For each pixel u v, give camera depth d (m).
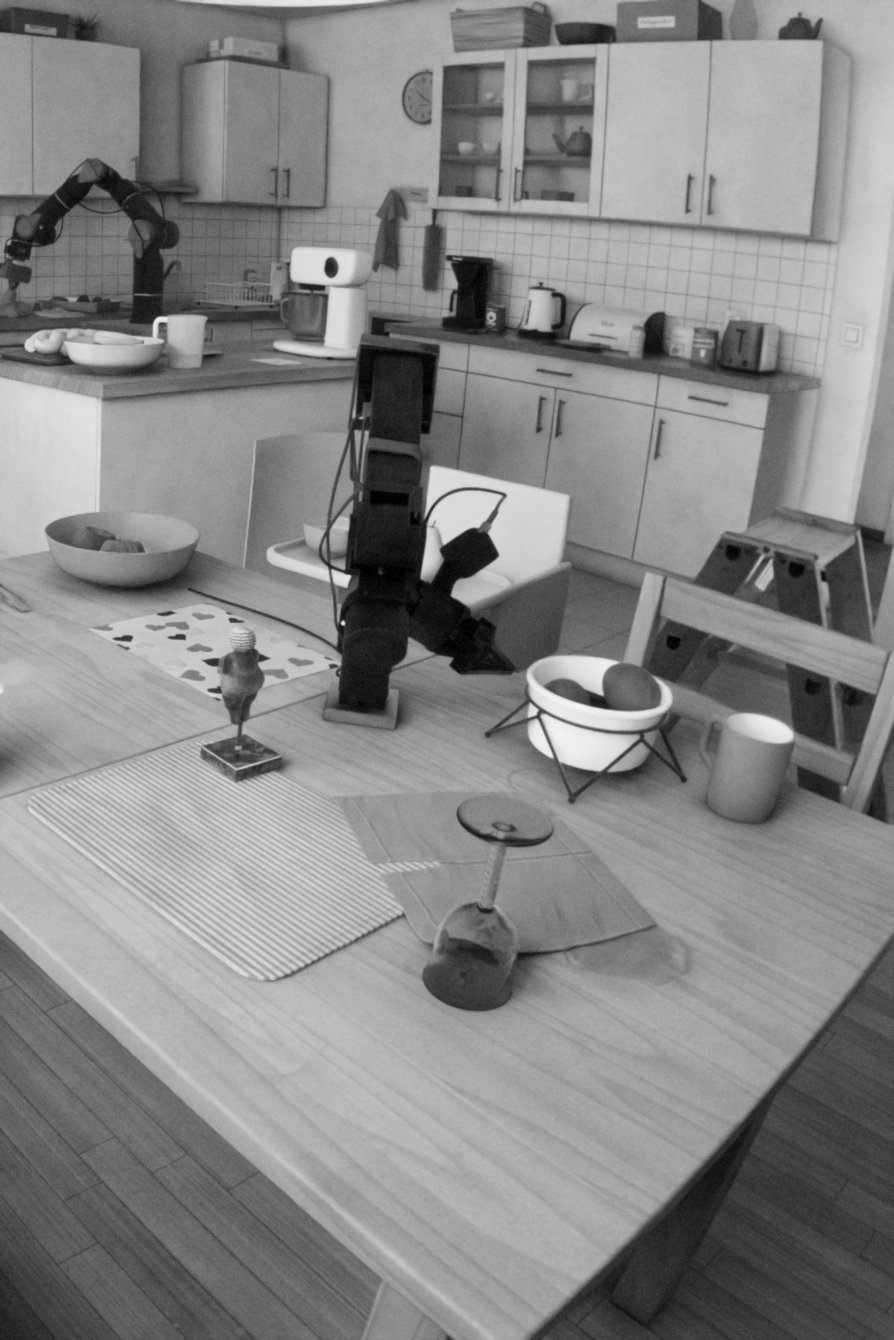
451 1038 0.742
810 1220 1.261
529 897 0.900
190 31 5.233
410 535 0.975
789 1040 0.695
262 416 3.088
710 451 3.574
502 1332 0.506
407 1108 0.680
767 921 0.837
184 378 2.854
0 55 4.384
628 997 0.765
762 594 2.231
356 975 0.819
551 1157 0.624
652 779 1.092
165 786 1.110
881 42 3.043
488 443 4.436
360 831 1.012
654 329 3.996
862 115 3.192
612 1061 0.701
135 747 1.201
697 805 1.034
